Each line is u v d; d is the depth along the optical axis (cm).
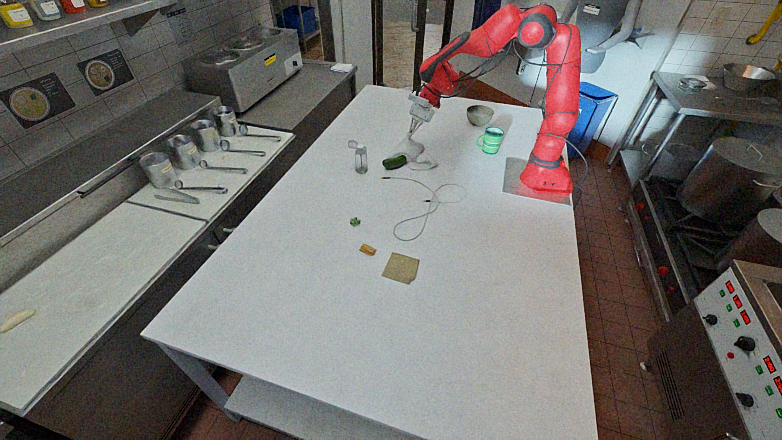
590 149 321.4
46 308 103.1
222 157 162.5
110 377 104.2
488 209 141.0
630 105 279.5
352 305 107.5
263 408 140.8
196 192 143.5
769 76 220.5
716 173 186.4
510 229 132.7
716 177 186.8
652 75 261.4
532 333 101.3
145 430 122.0
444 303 108.4
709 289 136.7
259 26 230.4
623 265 227.1
